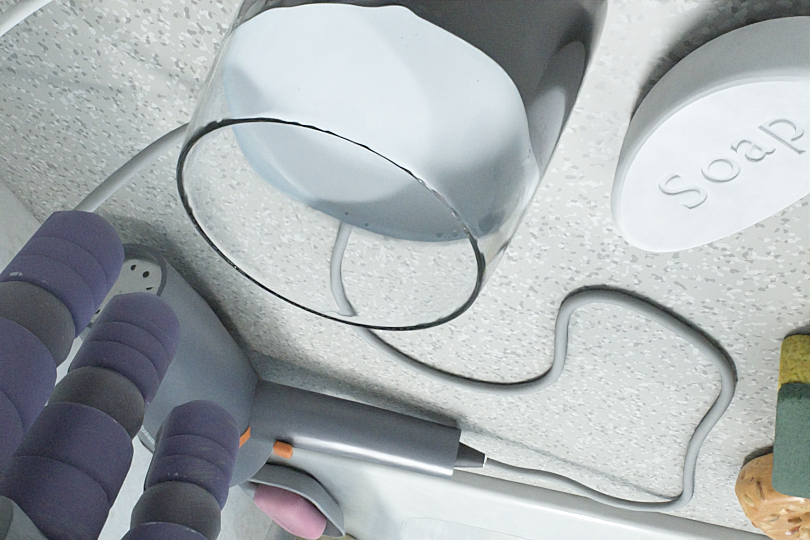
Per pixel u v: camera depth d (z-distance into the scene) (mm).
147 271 426
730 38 228
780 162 236
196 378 447
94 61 342
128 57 333
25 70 363
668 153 246
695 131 237
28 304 112
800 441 344
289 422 505
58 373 514
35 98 379
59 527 112
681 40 244
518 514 588
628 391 420
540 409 469
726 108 226
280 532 806
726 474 460
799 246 297
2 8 334
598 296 353
